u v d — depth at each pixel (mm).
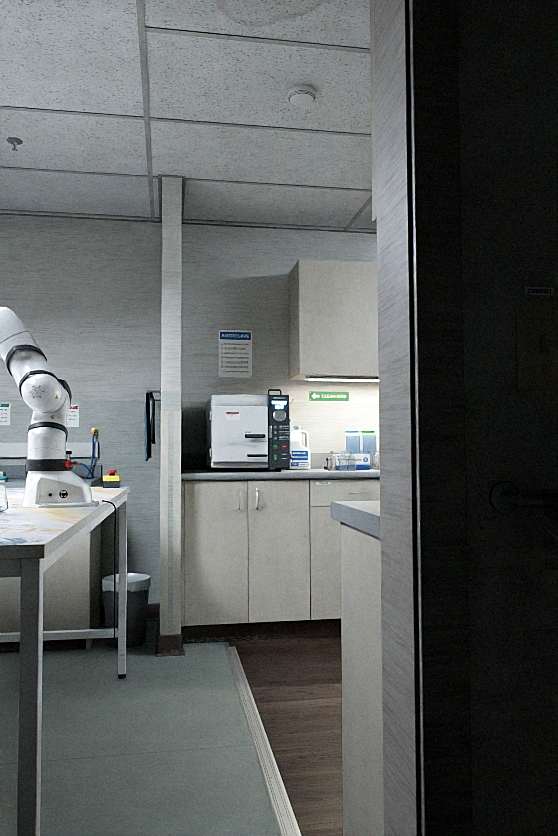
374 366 3924
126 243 4052
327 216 4007
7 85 2557
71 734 2372
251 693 2766
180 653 3283
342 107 2731
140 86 2567
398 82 844
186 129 2913
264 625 3553
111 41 2284
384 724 888
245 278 4163
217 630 3511
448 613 780
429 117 807
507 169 836
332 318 3896
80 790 1980
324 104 2707
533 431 824
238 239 4168
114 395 3995
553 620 816
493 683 799
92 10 2123
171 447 3344
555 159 848
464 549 787
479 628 800
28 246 3955
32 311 3940
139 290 4051
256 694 2755
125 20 2173
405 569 813
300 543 3534
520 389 824
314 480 3563
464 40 836
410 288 806
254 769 2106
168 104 2701
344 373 3891
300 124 2872
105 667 3103
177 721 2482
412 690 788
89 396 3970
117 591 3398
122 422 3994
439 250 801
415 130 804
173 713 2557
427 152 805
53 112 2754
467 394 812
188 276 4105
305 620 3591
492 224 829
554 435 829
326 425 4202
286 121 2845
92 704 2651
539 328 826
